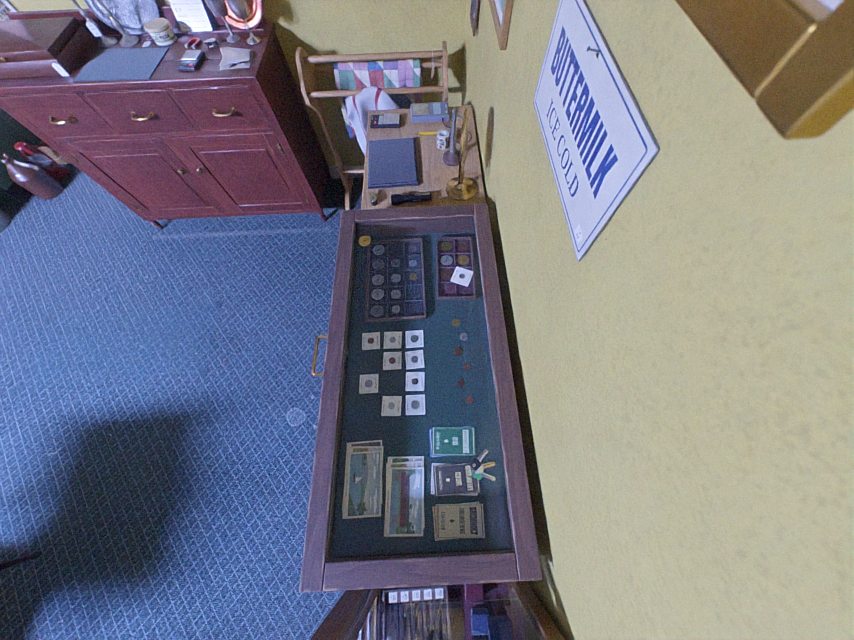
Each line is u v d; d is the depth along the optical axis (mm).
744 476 209
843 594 159
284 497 1423
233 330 1776
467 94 1529
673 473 273
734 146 205
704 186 229
